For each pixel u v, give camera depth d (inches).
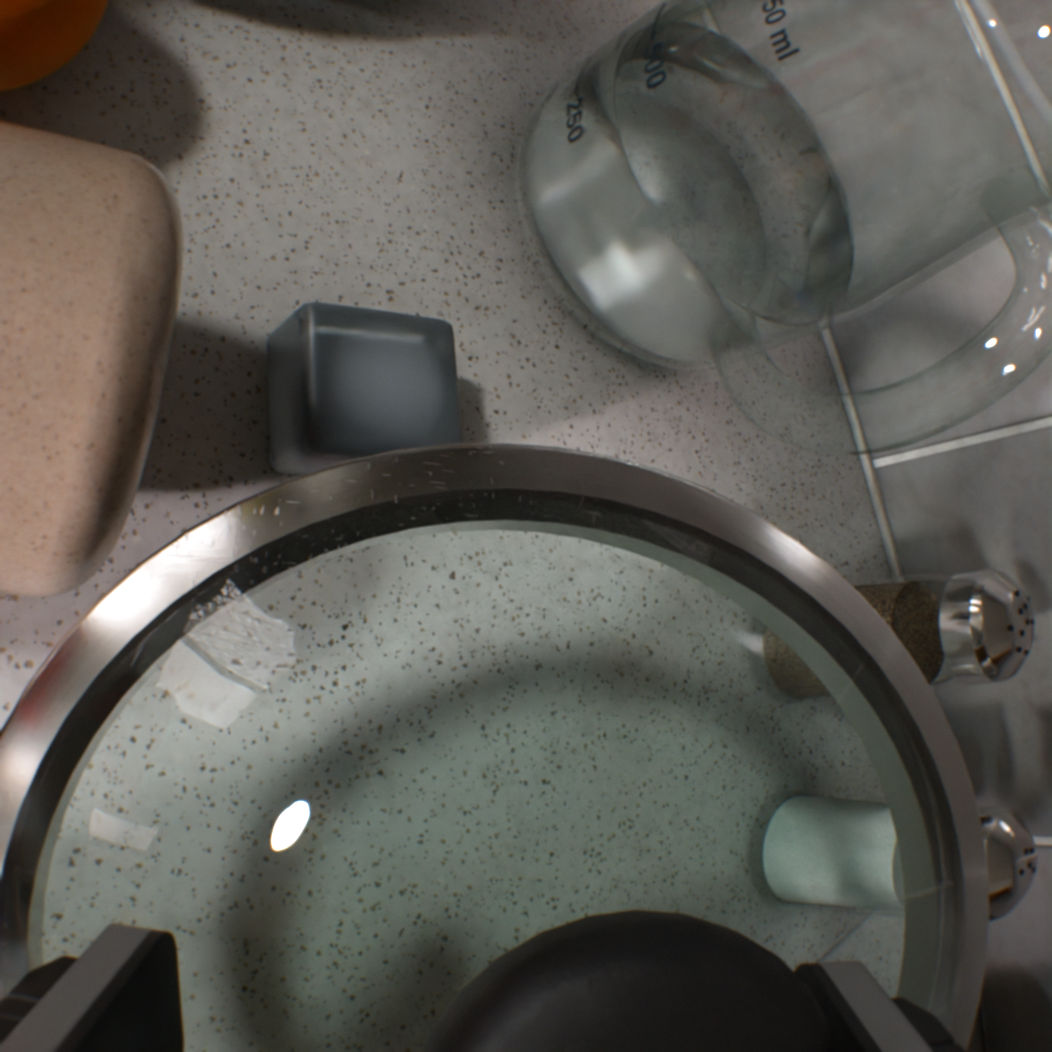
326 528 4.97
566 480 5.32
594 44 11.95
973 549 12.72
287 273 8.71
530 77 11.09
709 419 11.86
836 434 13.52
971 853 5.41
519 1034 2.79
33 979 3.27
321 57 9.31
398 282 9.44
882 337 13.07
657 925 3.08
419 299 9.56
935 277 12.14
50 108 7.47
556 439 10.32
